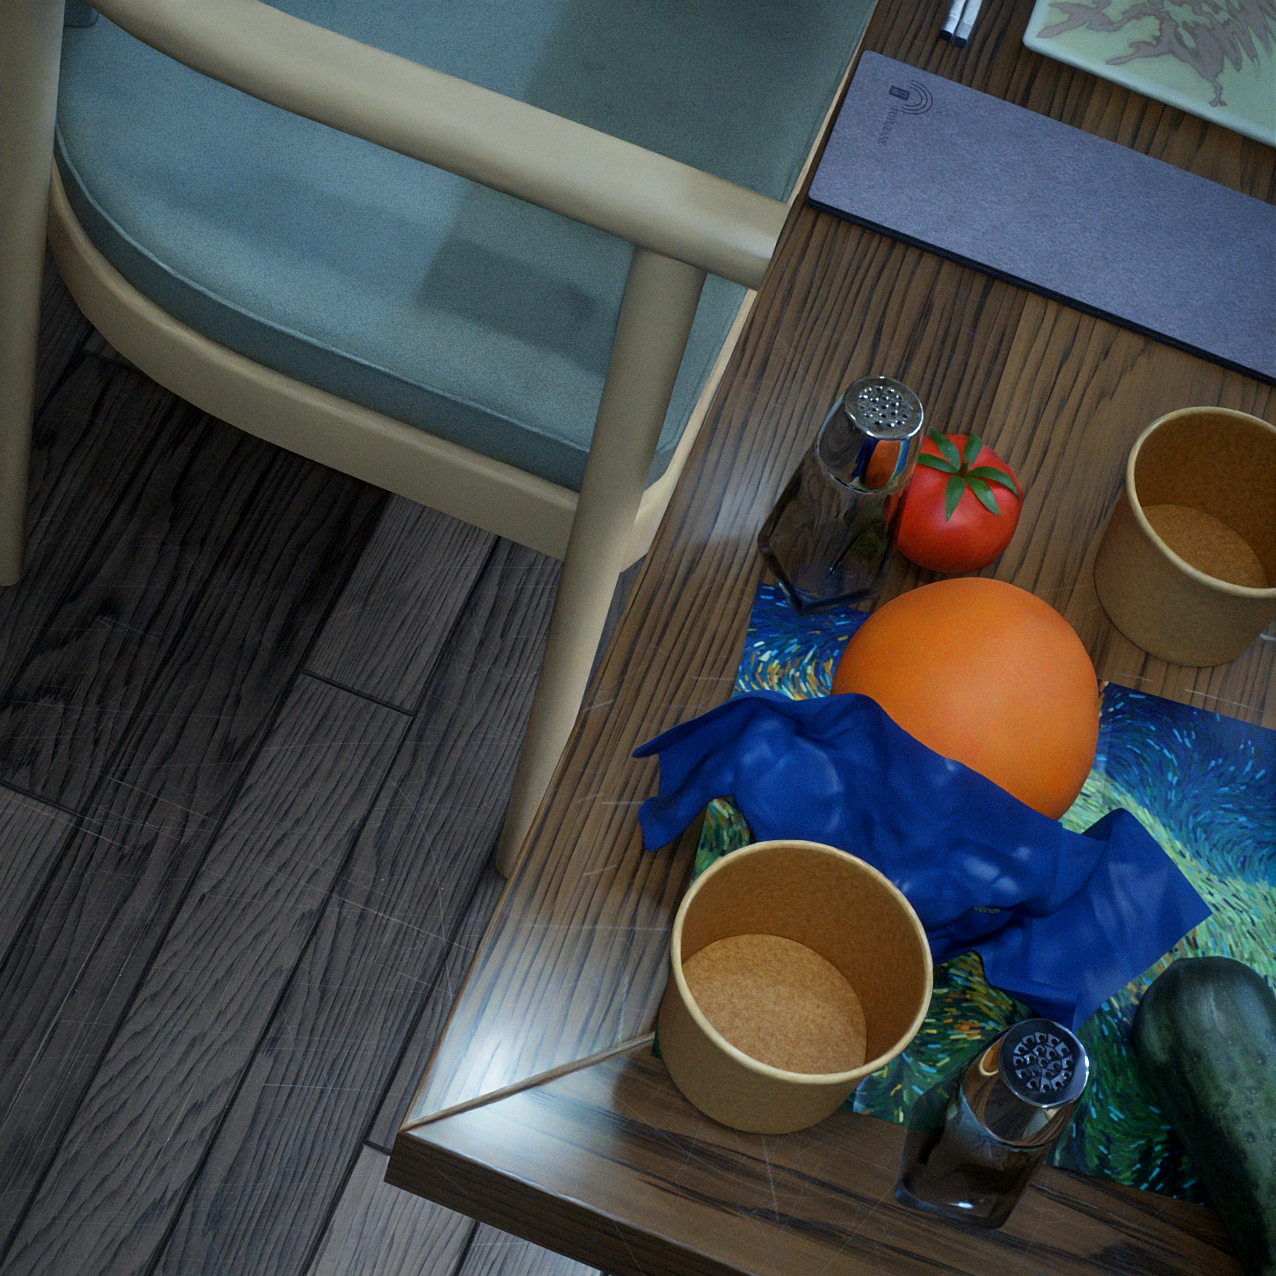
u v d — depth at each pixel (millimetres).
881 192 1131
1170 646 1011
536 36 1608
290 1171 1683
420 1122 893
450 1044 908
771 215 1243
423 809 1832
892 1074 916
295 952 1766
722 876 886
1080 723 892
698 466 1050
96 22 1586
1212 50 1196
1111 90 1191
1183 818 982
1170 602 989
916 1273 878
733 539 1032
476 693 1885
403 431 1518
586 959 930
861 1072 843
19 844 1789
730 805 967
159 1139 1687
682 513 1037
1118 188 1148
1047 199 1140
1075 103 1184
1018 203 1137
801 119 1601
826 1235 883
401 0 1614
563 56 1601
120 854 1792
